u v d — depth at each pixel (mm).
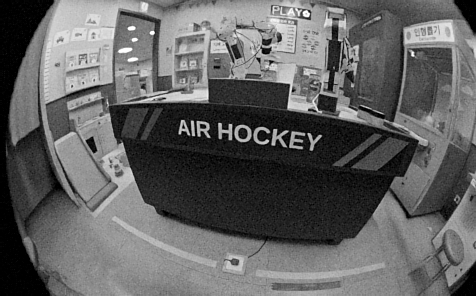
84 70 926
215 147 515
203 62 2157
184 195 699
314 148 466
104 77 1341
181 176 644
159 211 876
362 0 1170
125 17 1758
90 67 1011
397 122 1206
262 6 1866
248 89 419
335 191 563
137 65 8097
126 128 544
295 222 670
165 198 744
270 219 681
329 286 535
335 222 644
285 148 480
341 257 693
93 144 1202
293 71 728
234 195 642
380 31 1008
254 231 742
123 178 1137
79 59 759
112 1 753
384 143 414
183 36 1971
